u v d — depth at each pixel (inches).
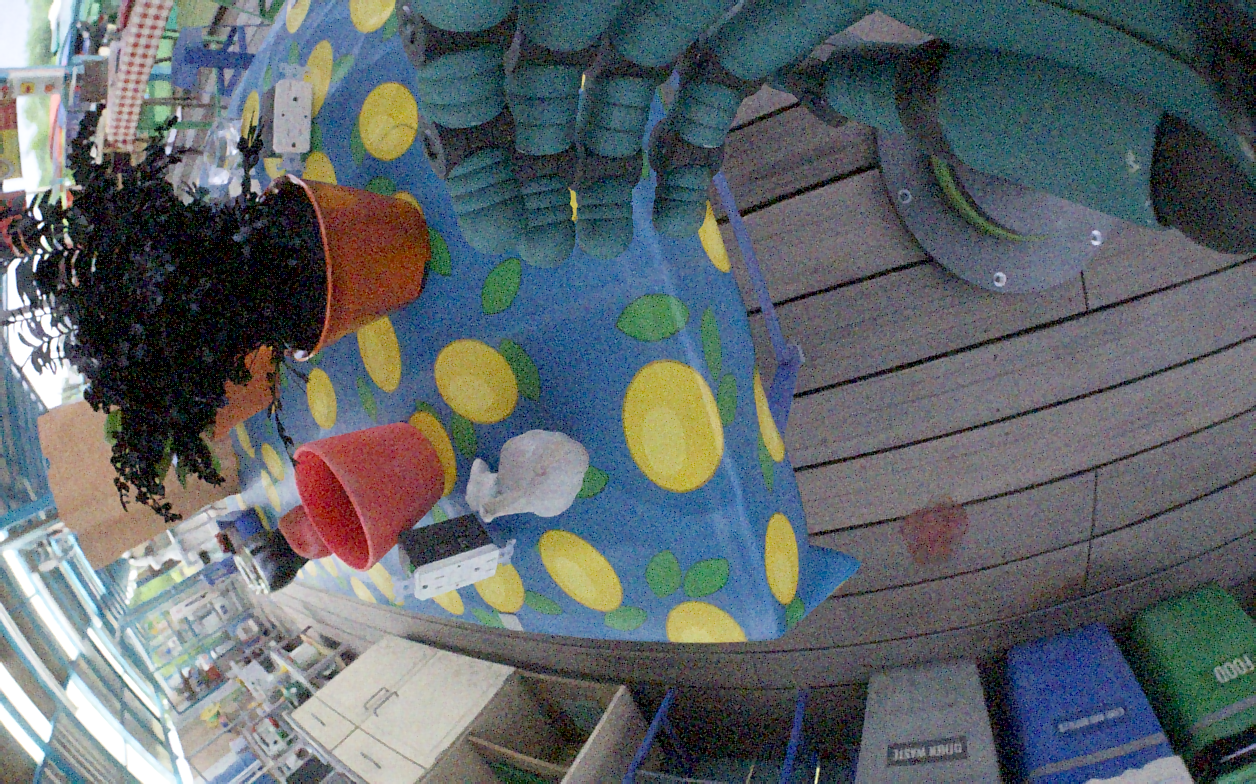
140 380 5.92
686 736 57.31
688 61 3.34
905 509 35.17
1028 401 27.84
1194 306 17.70
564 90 2.85
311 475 12.62
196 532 236.42
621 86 3.23
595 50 2.70
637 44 2.78
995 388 29.08
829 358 35.07
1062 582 28.55
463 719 54.30
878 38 25.32
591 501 11.82
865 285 32.15
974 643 34.33
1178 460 20.58
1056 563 28.67
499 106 2.39
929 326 30.61
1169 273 18.56
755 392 12.54
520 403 11.90
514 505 9.85
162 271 4.32
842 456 36.69
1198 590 19.08
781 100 30.47
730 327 11.46
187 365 5.87
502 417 12.33
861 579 38.65
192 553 319.43
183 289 5.92
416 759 46.82
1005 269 25.12
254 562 18.17
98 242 4.34
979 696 29.20
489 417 12.55
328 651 111.85
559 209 3.50
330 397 16.46
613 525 11.74
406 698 61.38
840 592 40.01
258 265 7.23
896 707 33.61
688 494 10.48
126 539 18.44
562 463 10.17
